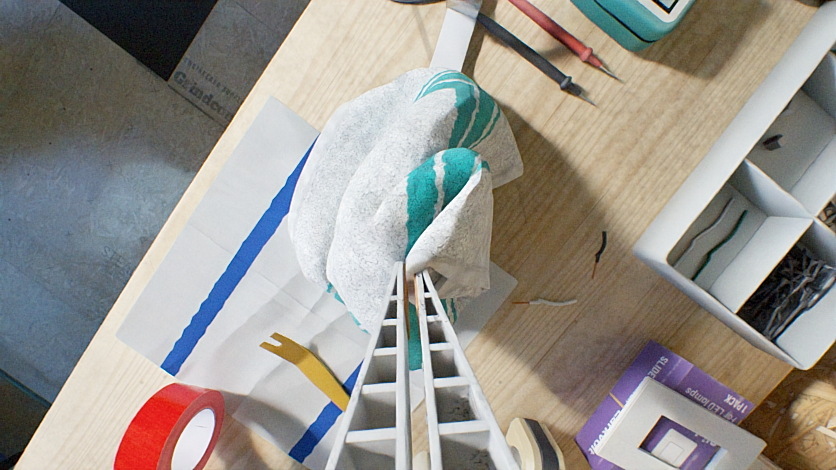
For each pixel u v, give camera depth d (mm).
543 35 287
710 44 287
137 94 1118
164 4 1074
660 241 281
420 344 218
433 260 161
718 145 289
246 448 345
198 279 319
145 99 1120
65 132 1137
